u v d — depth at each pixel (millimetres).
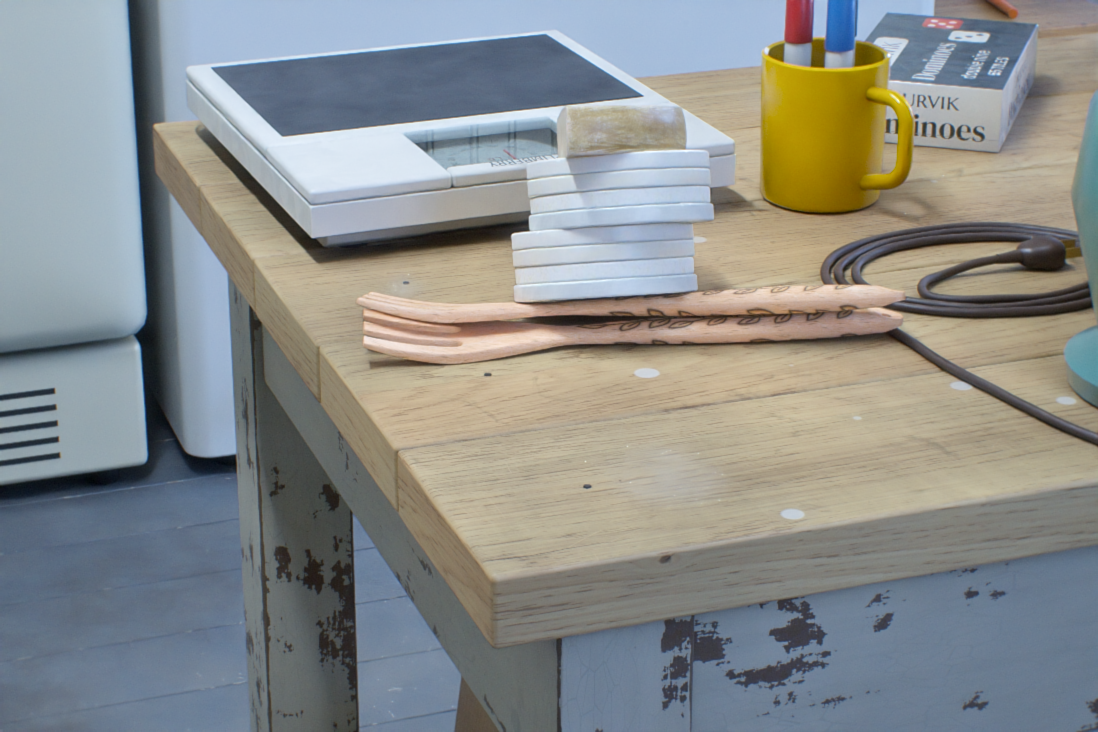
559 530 1143
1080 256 1477
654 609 1135
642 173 1320
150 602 2872
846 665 1221
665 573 1130
